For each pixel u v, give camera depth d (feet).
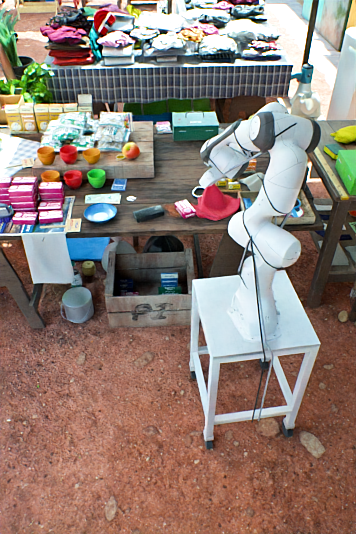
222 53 11.065
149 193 6.948
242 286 5.088
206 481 5.945
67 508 5.701
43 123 8.410
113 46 10.884
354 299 8.419
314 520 5.588
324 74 17.444
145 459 6.164
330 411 6.693
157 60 11.113
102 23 11.002
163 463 6.126
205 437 6.090
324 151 7.530
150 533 5.482
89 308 7.921
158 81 11.096
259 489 5.868
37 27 22.658
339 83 12.427
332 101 12.955
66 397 6.895
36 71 10.198
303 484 5.901
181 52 11.176
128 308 7.583
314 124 4.353
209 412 5.680
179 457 6.183
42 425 6.547
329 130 8.124
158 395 6.914
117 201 6.784
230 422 5.938
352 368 7.258
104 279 8.833
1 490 5.866
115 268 8.415
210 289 5.700
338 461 6.142
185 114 8.311
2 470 6.062
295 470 6.046
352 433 6.437
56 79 10.945
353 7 17.734
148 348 7.586
